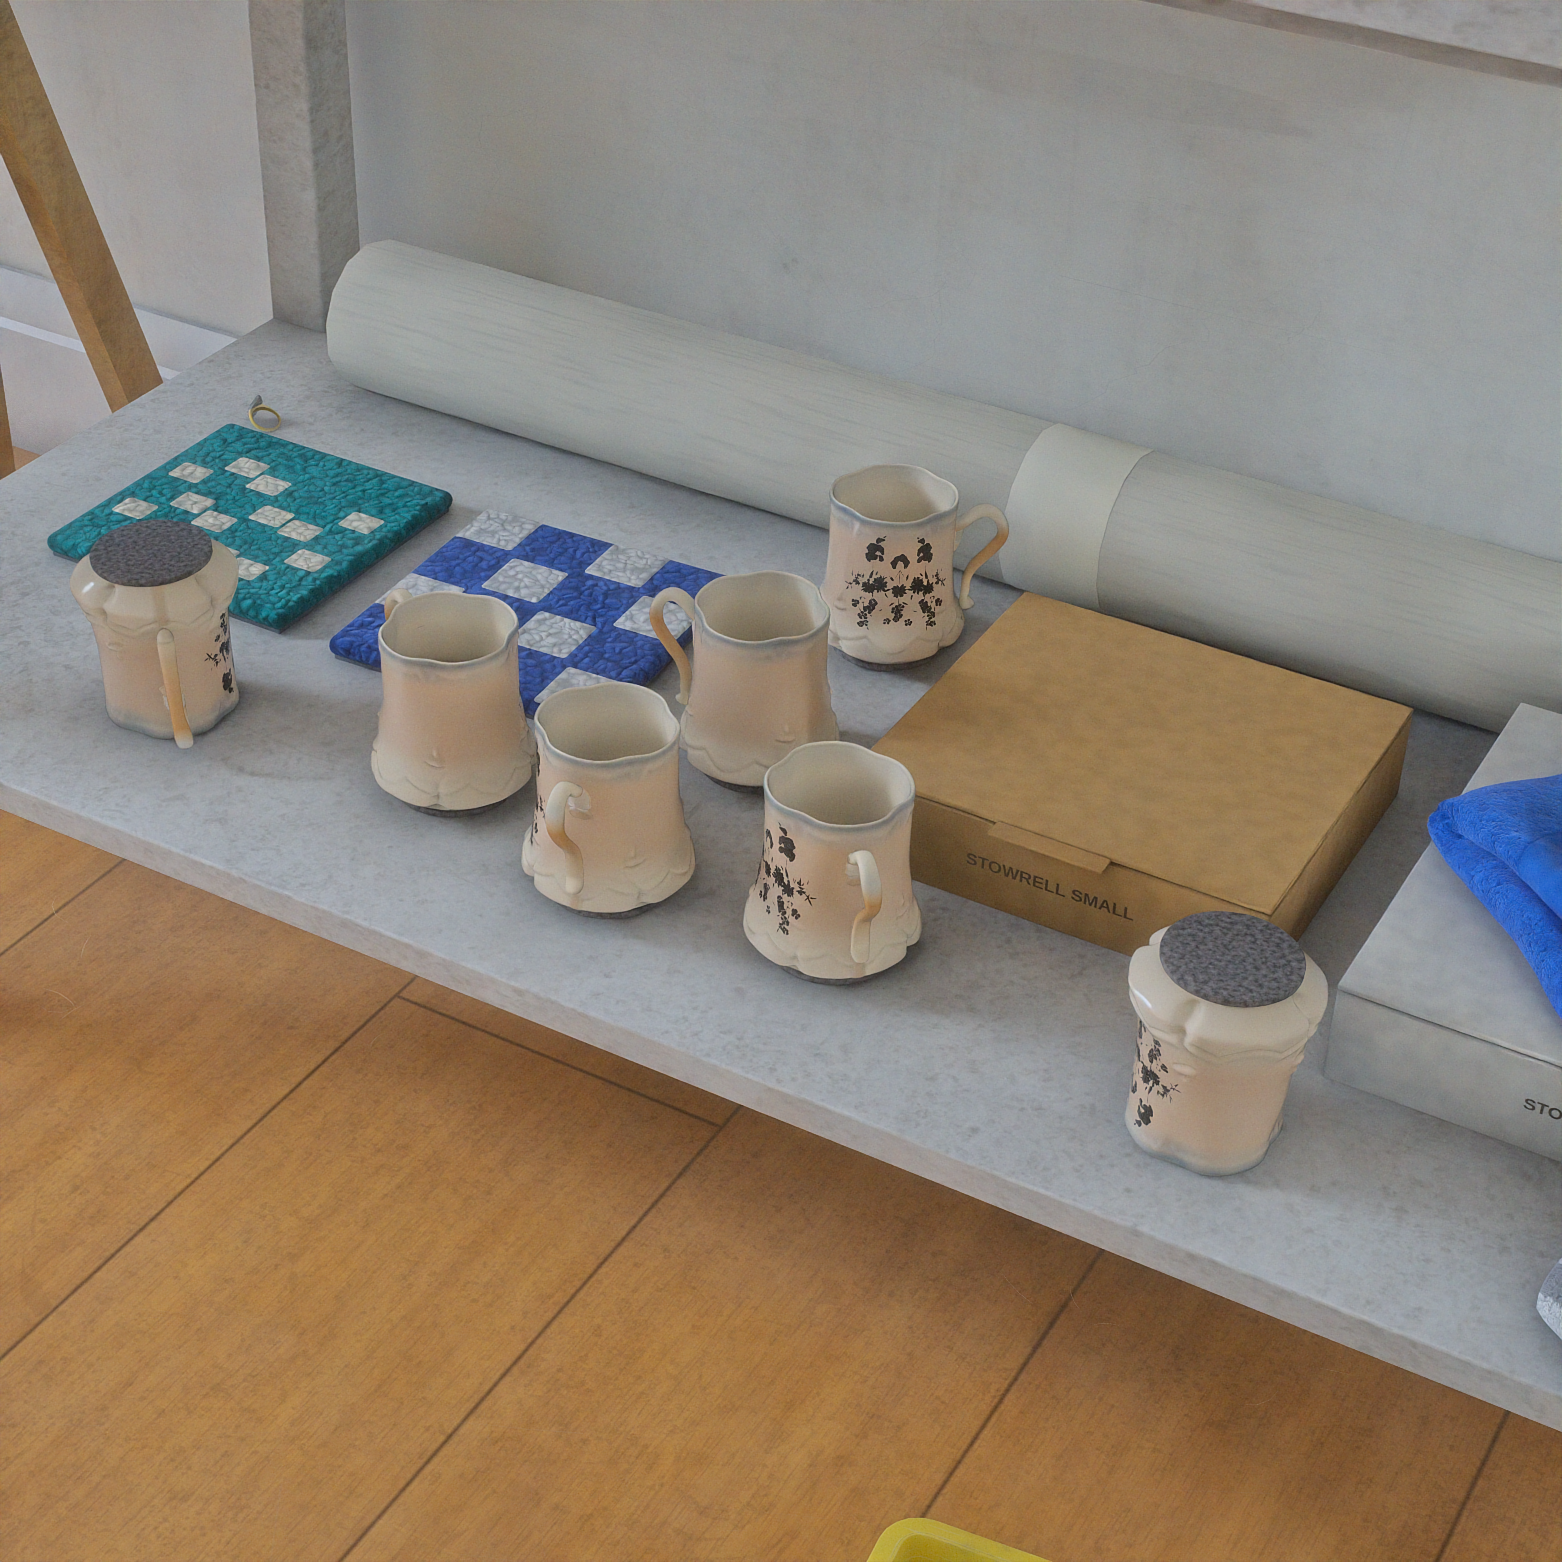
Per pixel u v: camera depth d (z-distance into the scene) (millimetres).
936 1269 1492
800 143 1726
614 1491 1363
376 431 1774
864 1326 1457
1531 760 1410
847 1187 1542
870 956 1316
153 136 1991
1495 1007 1250
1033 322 1707
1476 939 1290
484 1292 1469
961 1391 1422
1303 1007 1198
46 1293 1460
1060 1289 1483
